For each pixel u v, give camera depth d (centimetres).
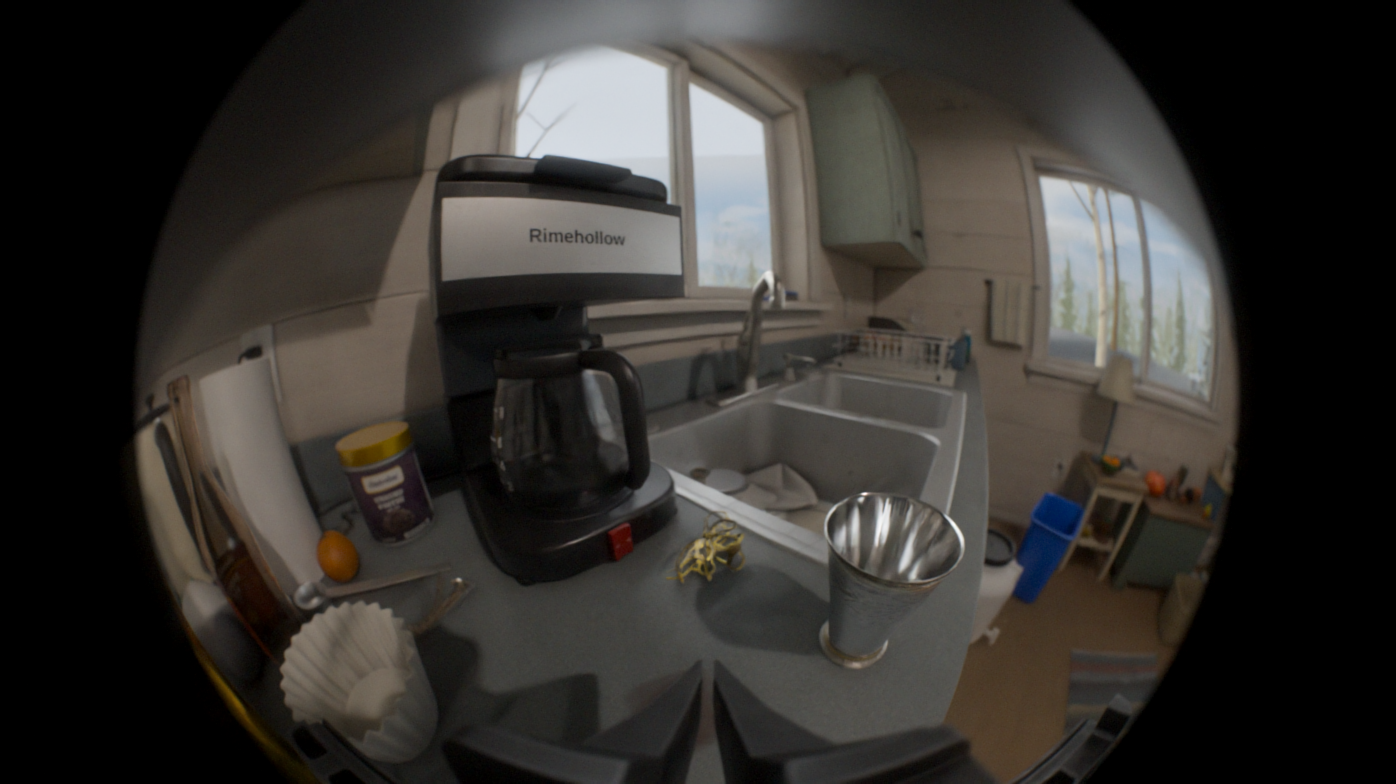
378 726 7.1
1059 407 102.5
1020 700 38.2
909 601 11.8
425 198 34.8
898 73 111.2
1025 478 121.1
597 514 27.2
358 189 26.5
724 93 83.4
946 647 14.1
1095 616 43.5
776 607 21.4
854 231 105.6
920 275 151.1
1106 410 78.0
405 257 35.2
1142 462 55.4
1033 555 77.4
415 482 28.2
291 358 24.6
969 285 131.5
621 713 13.5
